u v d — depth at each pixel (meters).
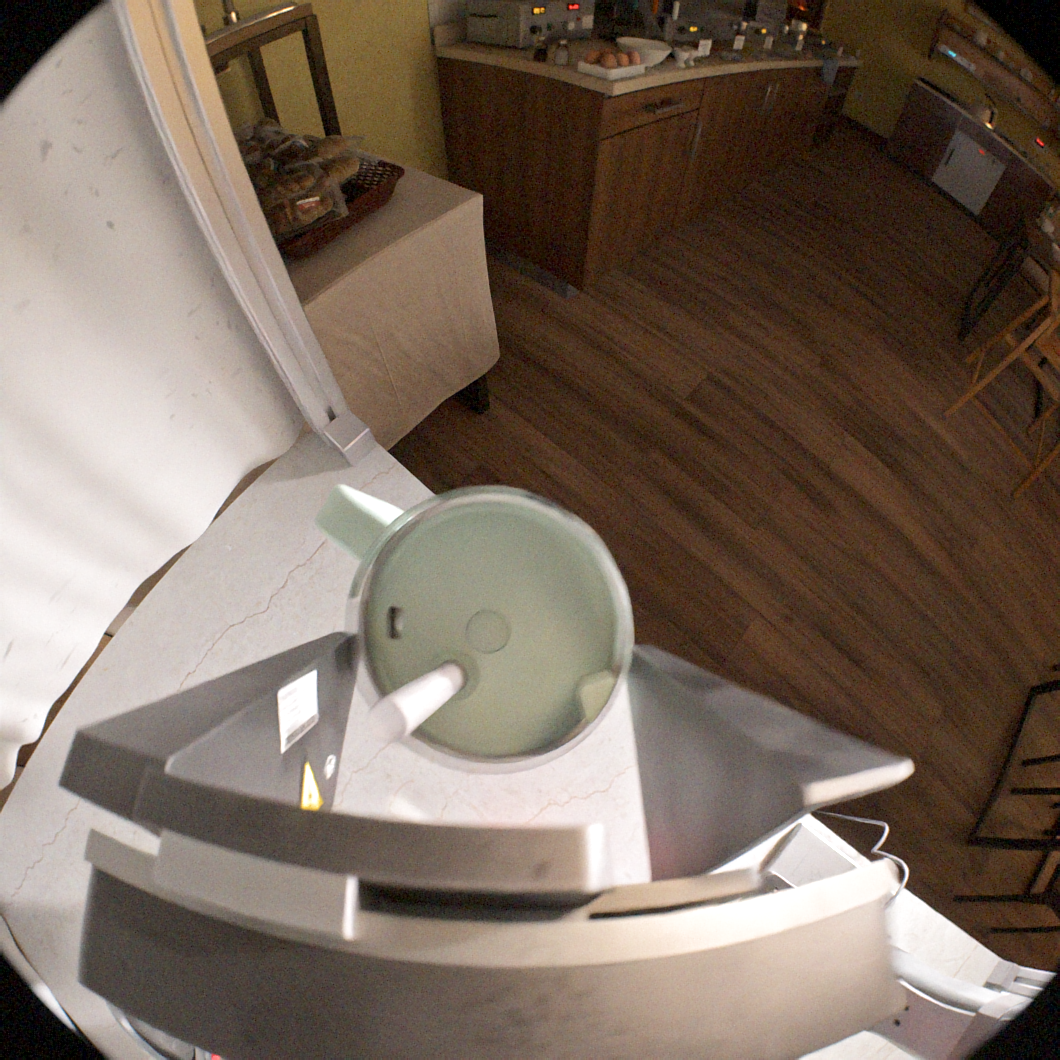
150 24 0.101
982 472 1.539
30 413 0.238
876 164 2.610
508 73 1.040
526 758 0.137
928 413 1.629
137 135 0.179
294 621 0.457
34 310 0.198
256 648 0.445
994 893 0.905
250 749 0.071
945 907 0.926
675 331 1.701
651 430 1.537
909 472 1.517
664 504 1.444
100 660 0.426
